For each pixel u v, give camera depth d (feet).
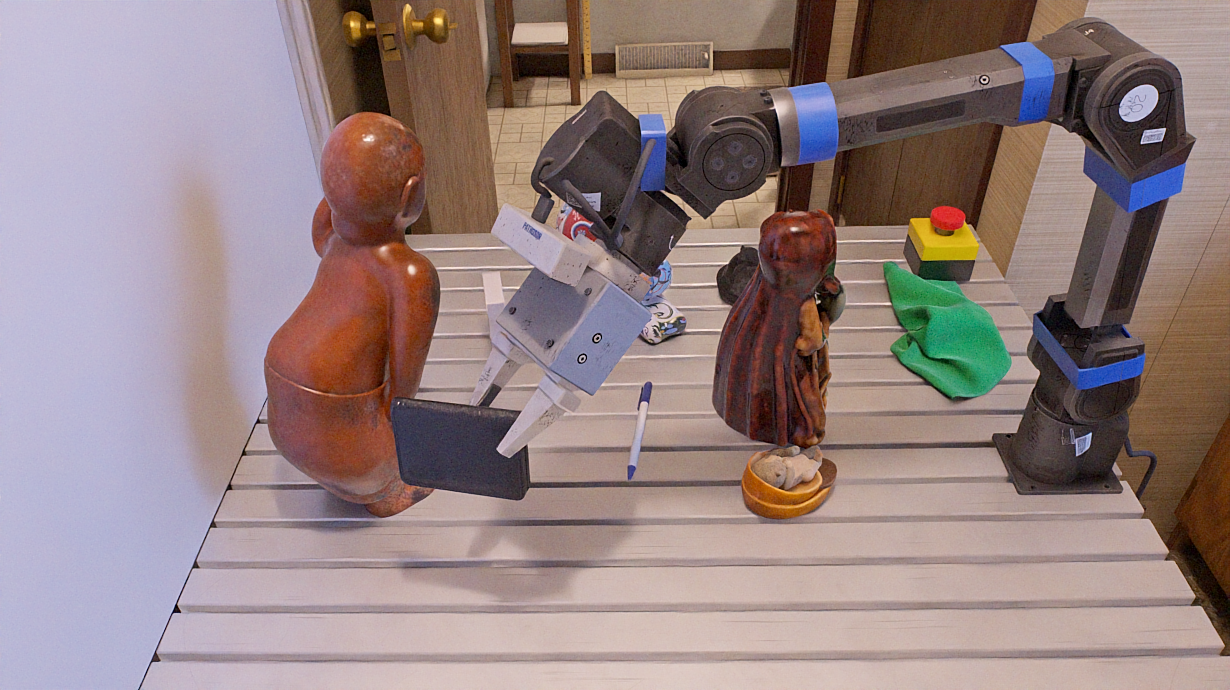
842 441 3.000
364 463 2.581
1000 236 4.447
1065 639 2.387
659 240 2.109
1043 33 3.948
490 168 7.444
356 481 2.606
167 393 2.548
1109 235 2.275
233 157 3.013
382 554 2.692
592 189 2.016
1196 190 4.090
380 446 2.606
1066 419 2.642
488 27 11.393
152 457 2.459
